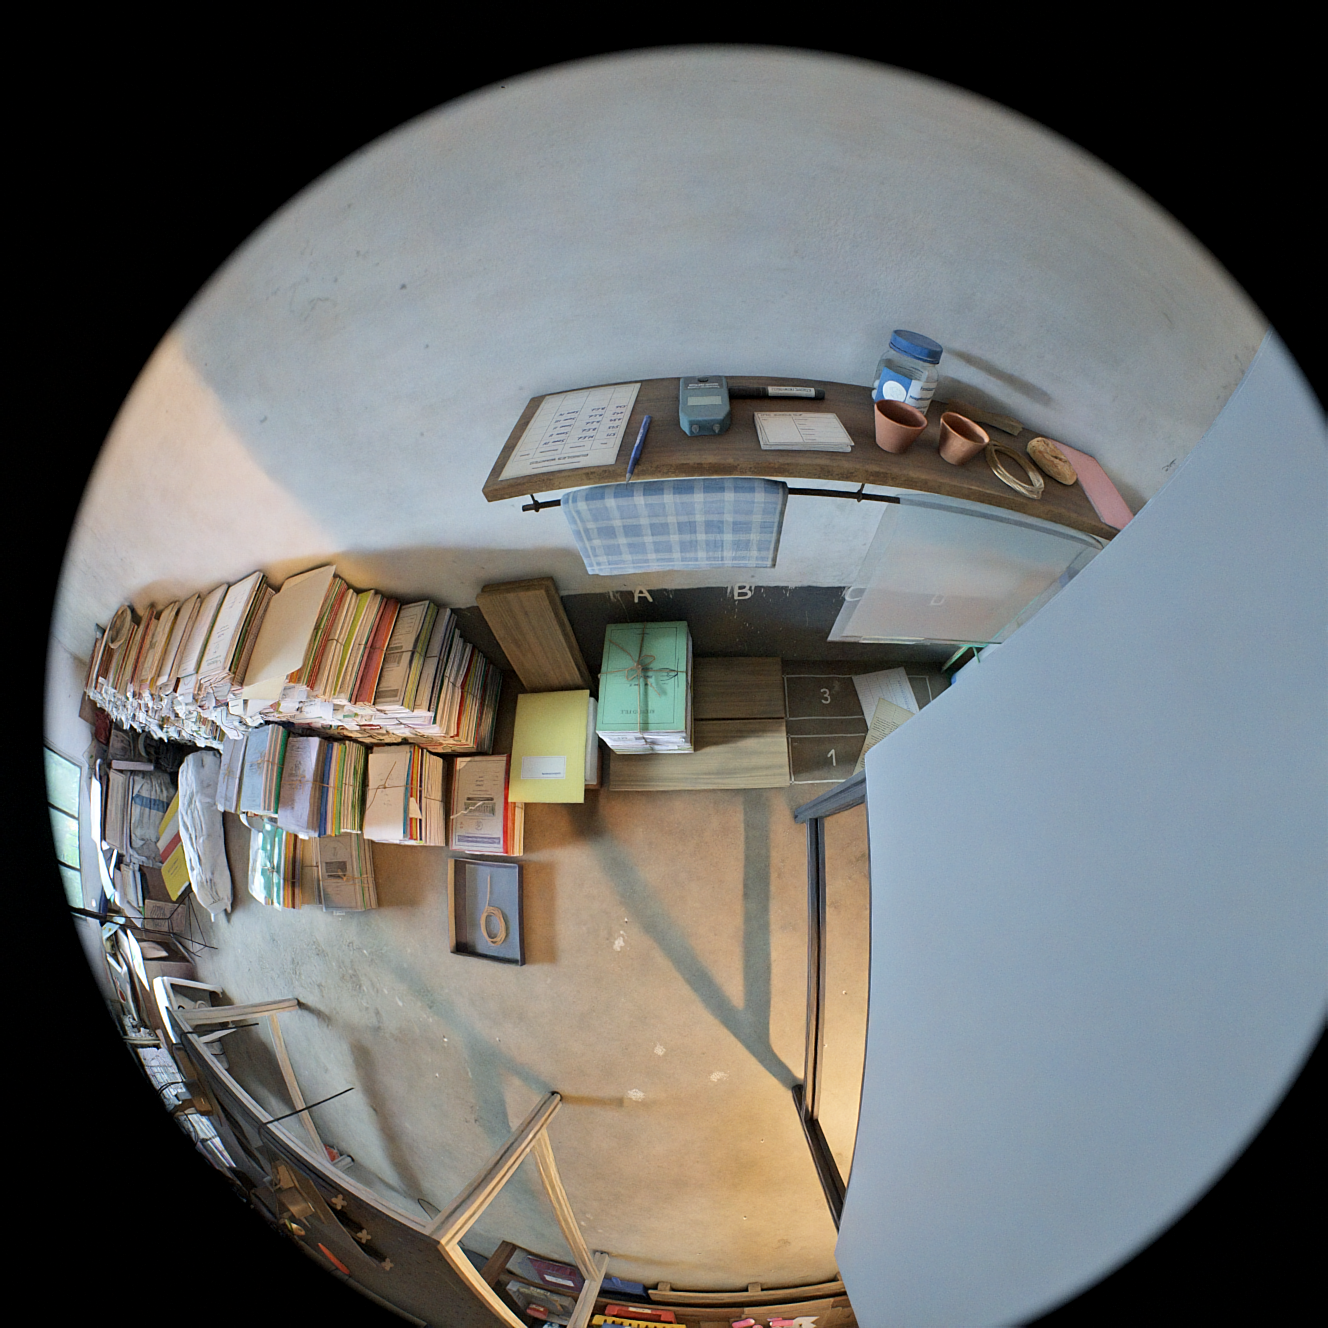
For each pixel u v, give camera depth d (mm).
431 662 911
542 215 185
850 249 256
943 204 150
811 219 221
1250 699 65
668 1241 673
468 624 1080
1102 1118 76
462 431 493
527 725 1168
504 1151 556
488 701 1275
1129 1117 59
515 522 730
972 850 289
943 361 399
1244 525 52
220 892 899
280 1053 617
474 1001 1024
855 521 770
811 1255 619
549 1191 617
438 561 799
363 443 438
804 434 403
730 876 1184
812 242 254
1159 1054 66
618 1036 1016
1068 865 178
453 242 177
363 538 660
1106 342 241
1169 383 228
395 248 140
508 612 948
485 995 1035
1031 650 222
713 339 409
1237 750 72
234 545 482
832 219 216
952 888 313
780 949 1113
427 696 890
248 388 182
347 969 1003
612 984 1073
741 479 447
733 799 1256
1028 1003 182
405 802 1034
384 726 970
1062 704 194
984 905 261
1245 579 59
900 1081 324
